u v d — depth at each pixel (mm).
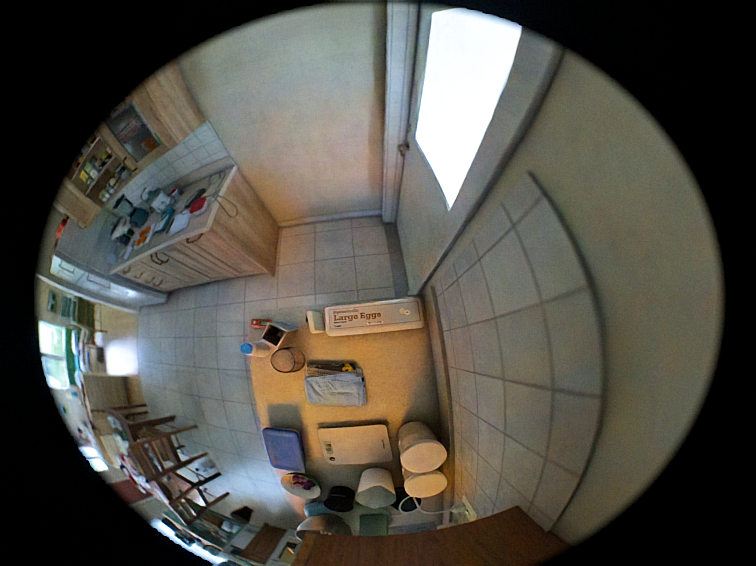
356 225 1819
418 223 1069
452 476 433
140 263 901
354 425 578
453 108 379
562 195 128
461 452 409
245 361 1486
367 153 1107
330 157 1102
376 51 318
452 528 121
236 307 1610
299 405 593
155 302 1521
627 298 83
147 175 612
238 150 835
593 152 68
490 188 240
